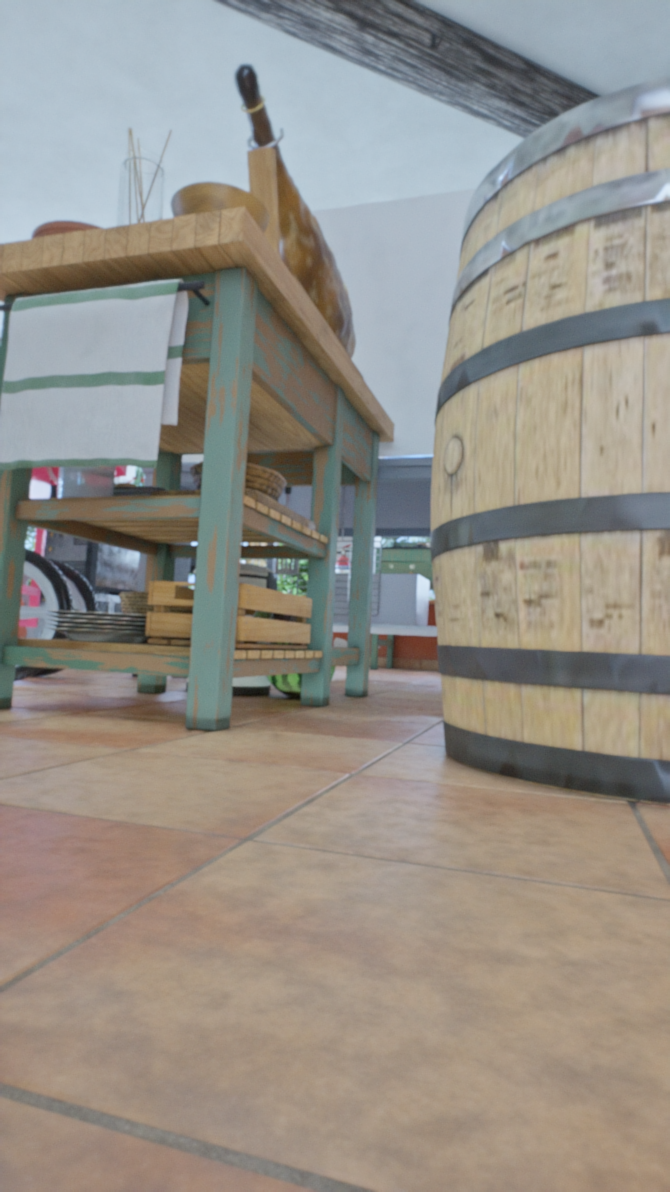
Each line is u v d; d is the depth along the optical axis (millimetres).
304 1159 222
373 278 2448
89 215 3800
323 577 1799
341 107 2944
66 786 731
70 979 328
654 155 847
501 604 904
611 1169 224
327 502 1816
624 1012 324
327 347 1647
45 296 1323
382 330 2423
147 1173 213
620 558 802
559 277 881
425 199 2421
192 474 1528
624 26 2500
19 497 1411
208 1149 226
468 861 542
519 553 879
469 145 3128
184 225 1235
